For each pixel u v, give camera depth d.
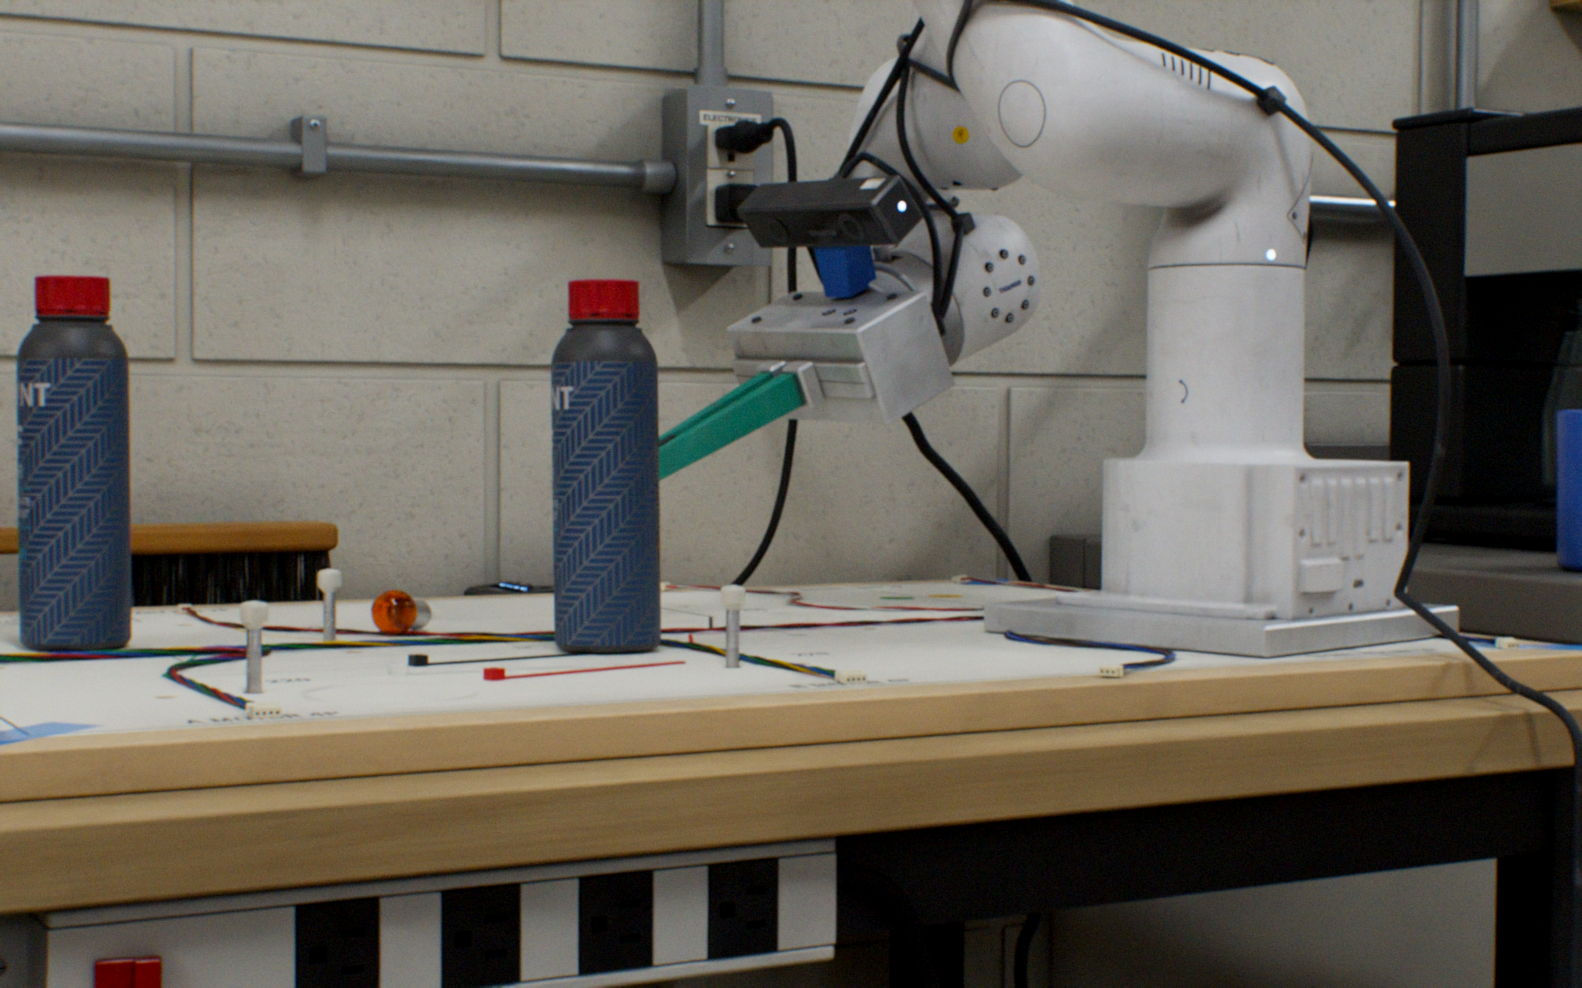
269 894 0.796
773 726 0.927
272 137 1.487
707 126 1.585
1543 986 1.143
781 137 1.666
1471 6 1.951
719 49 1.611
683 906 0.873
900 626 1.259
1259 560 1.147
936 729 0.965
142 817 0.764
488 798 0.821
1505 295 1.694
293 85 1.493
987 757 0.923
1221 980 1.624
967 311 1.370
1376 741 1.023
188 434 1.468
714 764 0.884
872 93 1.418
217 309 1.474
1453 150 1.679
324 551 1.440
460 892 0.829
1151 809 1.020
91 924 0.768
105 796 0.801
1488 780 1.118
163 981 0.779
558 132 1.582
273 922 0.797
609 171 1.574
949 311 1.361
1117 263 1.814
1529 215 1.617
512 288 1.570
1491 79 1.998
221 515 1.480
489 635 1.180
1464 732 1.048
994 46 1.158
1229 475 1.146
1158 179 1.160
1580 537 1.394
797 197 1.348
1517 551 1.616
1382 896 1.485
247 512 1.488
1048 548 1.791
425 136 1.537
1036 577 1.786
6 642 1.139
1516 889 1.157
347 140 1.511
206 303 1.471
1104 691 1.006
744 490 1.661
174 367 1.466
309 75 1.497
